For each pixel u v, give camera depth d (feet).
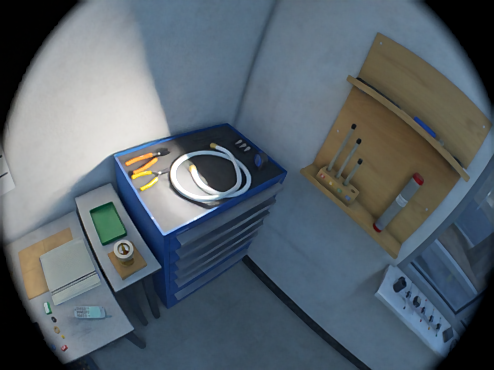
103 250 2.288
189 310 4.487
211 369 3.638
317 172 3.318
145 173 2.686
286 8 2.695
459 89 1.558
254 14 2.730
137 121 2.765
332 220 3.598
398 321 3.121
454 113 1.733
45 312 1.555
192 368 3.538
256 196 3.189
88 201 2.644
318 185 3.114
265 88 3.587
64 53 1.354
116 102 2.321
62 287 1.884
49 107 1.600
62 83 1.570
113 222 2.585
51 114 1.673
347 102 2.734
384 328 3.386
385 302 2.562
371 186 2.909
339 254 3.704
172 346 3.765
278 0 2.699
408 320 2.334
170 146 3.231
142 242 2.567
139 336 3.656
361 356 4.016
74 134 2.100
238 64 3.338
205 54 2.780
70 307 1.806
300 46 2.869
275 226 4.563
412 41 1.770
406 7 1.560
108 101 2.221
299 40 2.833
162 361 3.440
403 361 3.141
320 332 4.716
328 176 3.034
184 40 2.385
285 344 4.460
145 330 3.806
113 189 2.938
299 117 3.375
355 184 3.079
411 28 1.684
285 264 4.749
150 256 2.481
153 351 3.533
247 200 3.087
